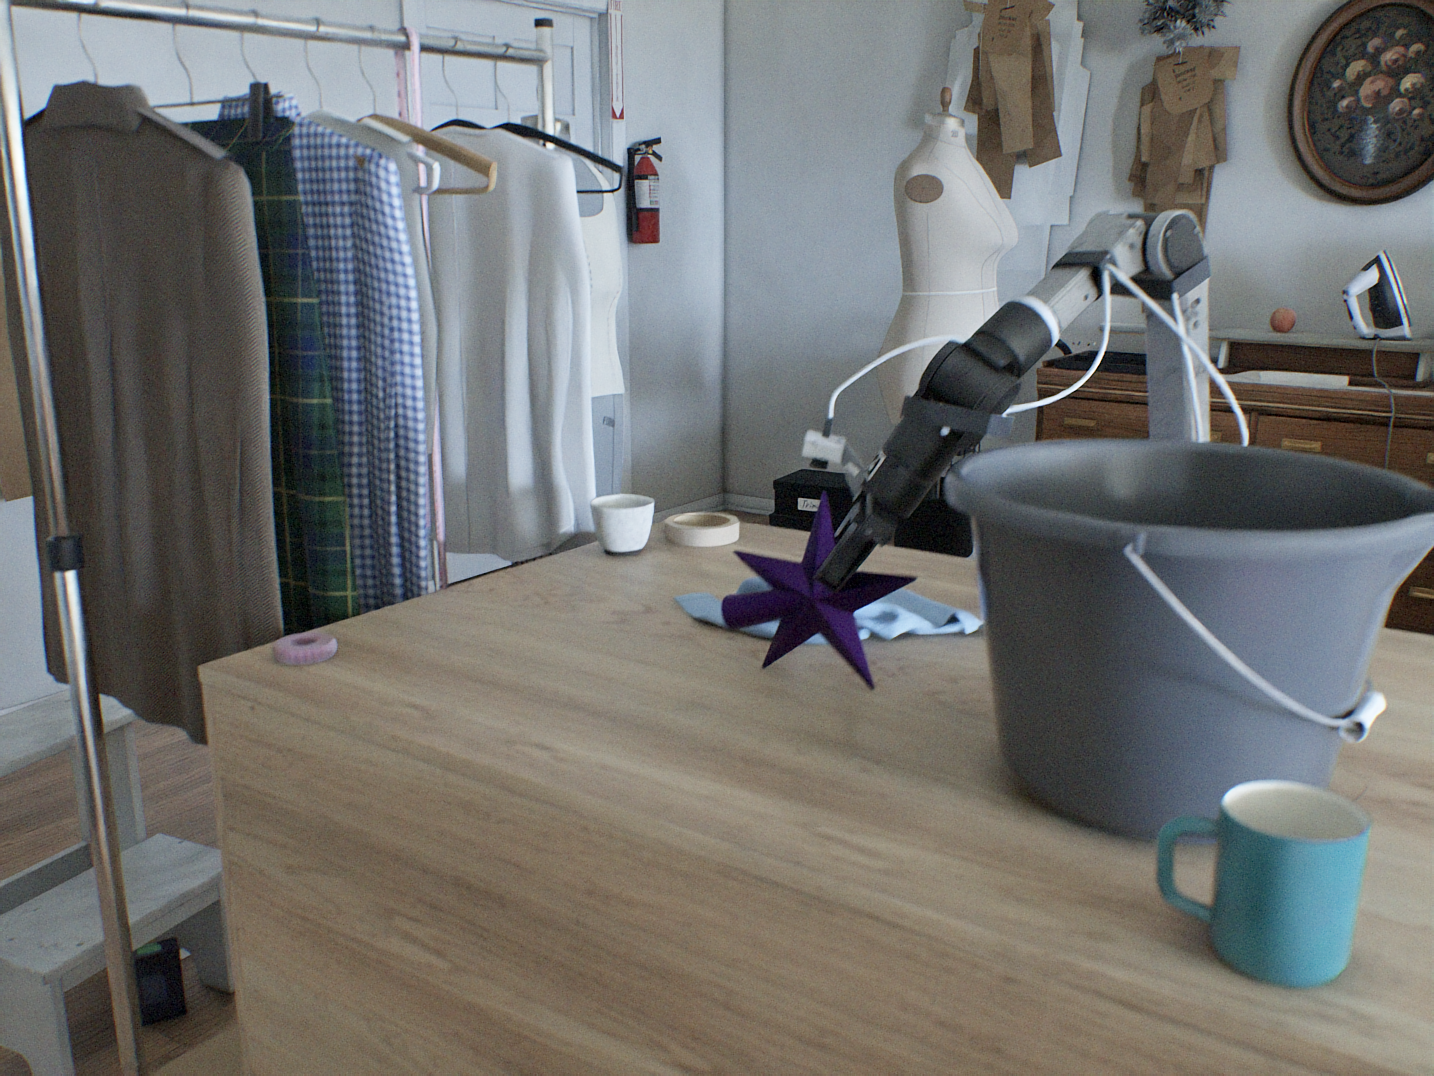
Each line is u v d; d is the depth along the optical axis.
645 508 1.669
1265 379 4.101
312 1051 1.314
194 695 1.515
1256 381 4.095
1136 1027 0.770
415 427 1.522
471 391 1.892
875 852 0.917
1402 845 0.924
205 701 1.296
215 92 3.633
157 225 1.377
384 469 1.550
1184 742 0.879
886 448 1.172
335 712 1.173
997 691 0.994
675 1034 1.000
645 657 1.312
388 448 1.529
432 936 1.156
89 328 1.478
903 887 0.870
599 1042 1.054
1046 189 4.737
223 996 2.284
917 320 3.946
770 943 0.924
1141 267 1.215
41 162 1.467
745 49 5.411
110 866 1.529
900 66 5.029
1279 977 0.753
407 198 1.557
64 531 1.428
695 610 1.455
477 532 1.943
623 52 4.941
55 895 2.130
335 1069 1.296
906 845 0.927
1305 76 4.193
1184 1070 0.757
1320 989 0.755
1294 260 4.355
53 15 3.246
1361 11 4.062
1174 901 0.795
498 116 4.607
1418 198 4.107
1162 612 0.847
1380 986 0.758
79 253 1.459
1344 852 0.731
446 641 1.360
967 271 3.907
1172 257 1.209
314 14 3.853
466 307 1.862
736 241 5.630
